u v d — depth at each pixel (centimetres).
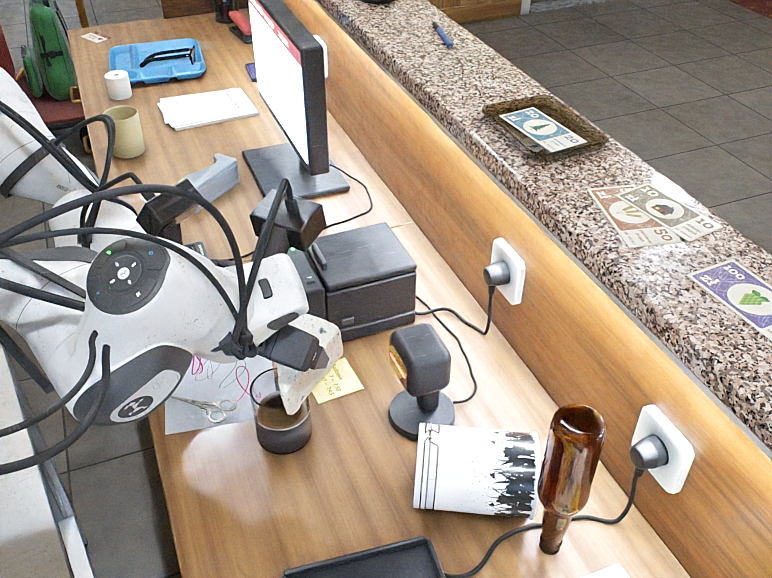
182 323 63.8
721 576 87.2
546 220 96.2
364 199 160.0
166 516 188.4
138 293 60.1
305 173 165.8
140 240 62.3
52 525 111.5
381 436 110.0
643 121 354.5
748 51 420.0
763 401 69.2
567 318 106.0
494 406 114.5
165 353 64.7
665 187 98.3
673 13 467.8
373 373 120.0
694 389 83.8
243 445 108.8
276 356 79.4
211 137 181.9
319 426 111.6
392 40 138.5
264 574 93.2
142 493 193.7
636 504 100.6
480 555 95.1
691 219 92.3
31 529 111.0
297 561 94.5
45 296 59.7
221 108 191.9
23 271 65.8
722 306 79.7
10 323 68.5
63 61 317.8
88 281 61.7
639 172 101.3
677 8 474.8
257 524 98.7
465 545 96.2
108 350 61.7
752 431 70.5
